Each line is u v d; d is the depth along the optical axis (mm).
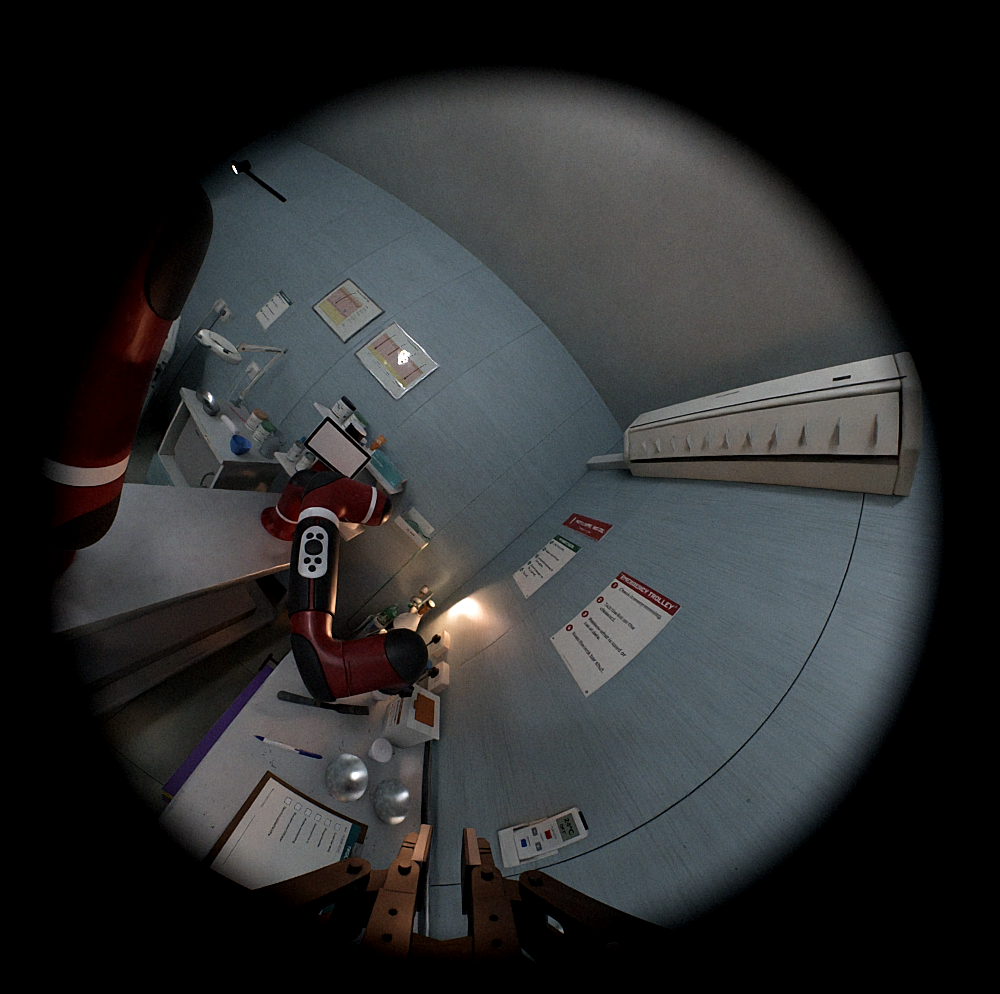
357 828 156
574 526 924
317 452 675
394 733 356
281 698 260
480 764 338
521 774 278
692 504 507
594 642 445
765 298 217
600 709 310
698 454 491
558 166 250
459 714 508
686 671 254
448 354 1010
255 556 529
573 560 761
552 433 1200
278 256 589
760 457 322
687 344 539
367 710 400
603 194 278
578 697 362
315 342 839
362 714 382
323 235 625
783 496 274
